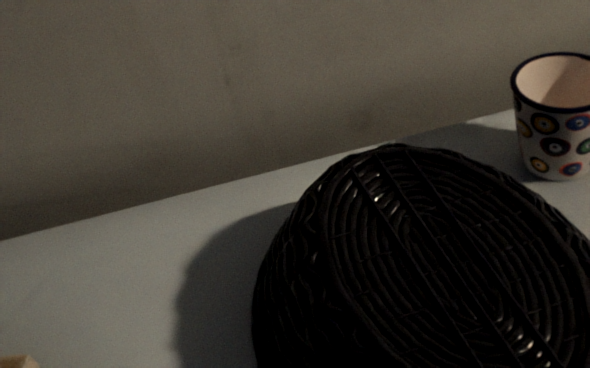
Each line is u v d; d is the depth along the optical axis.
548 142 0.516
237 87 0.555
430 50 0.574
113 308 0.509
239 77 0.551
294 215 0.475
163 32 0.518
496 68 0.597
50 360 0.489
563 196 0.532
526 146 0.532
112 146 0.561
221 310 0.501
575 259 0.420
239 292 0.508
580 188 0.535
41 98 0.526
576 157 0.524
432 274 0.425
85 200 0.582
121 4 0.500
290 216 0.483
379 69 0.573
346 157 0.486
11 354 0.494
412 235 0.444
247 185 0.566
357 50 0.560
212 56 0.537
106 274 0.527
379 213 0.453
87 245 0.545
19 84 0.516
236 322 0.494
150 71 0.533
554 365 0.385
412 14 0.553
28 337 0.501
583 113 0.496
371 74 0.574
